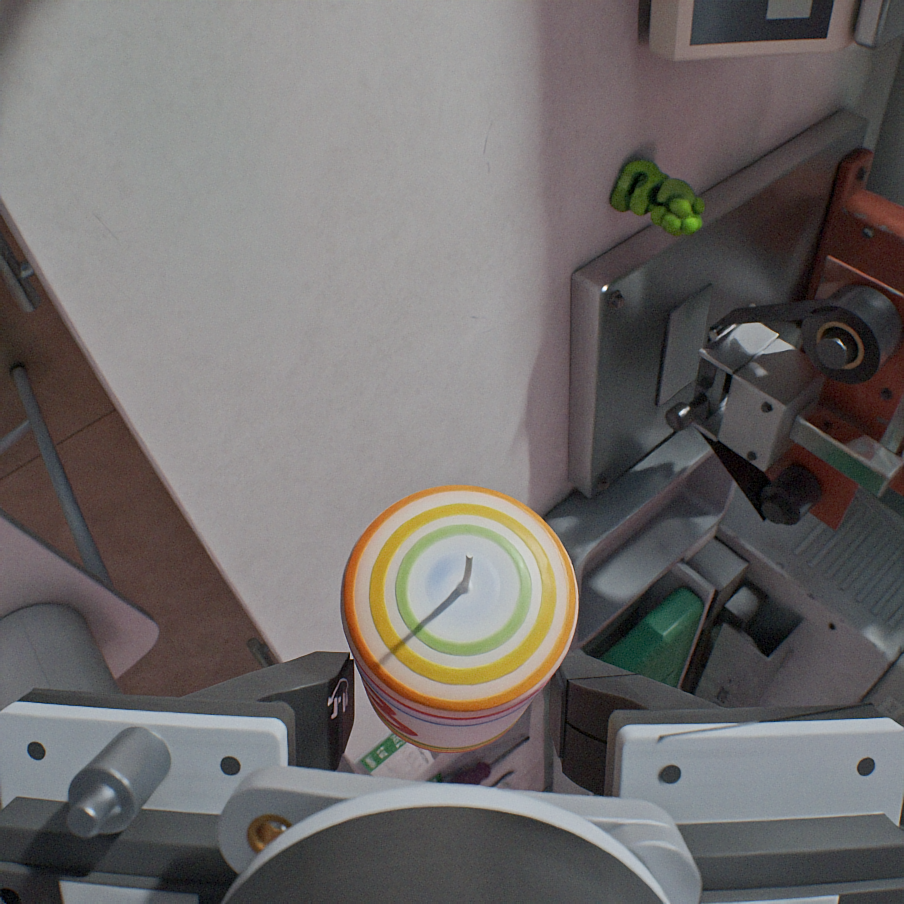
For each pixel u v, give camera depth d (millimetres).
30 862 93
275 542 444
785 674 876
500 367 492
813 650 803
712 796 99
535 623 149
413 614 147
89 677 623
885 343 430
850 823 97
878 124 665
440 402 471
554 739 164
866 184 745
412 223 373
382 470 473
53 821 95
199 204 293
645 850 77
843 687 793
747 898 90
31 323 1107
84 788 87
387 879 60
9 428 1179
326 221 339
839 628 746
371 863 63
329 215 338
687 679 975
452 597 149
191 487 377
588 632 747
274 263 334
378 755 722
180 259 302
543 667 147
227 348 343
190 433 357
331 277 359
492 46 340
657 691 146
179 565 1621
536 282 465
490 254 423
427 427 477
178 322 318
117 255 283
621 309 494
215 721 101
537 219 432
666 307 532
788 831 96
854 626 730
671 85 439
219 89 271
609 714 145
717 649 832
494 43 339
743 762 99
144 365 319
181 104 265
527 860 64
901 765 99
